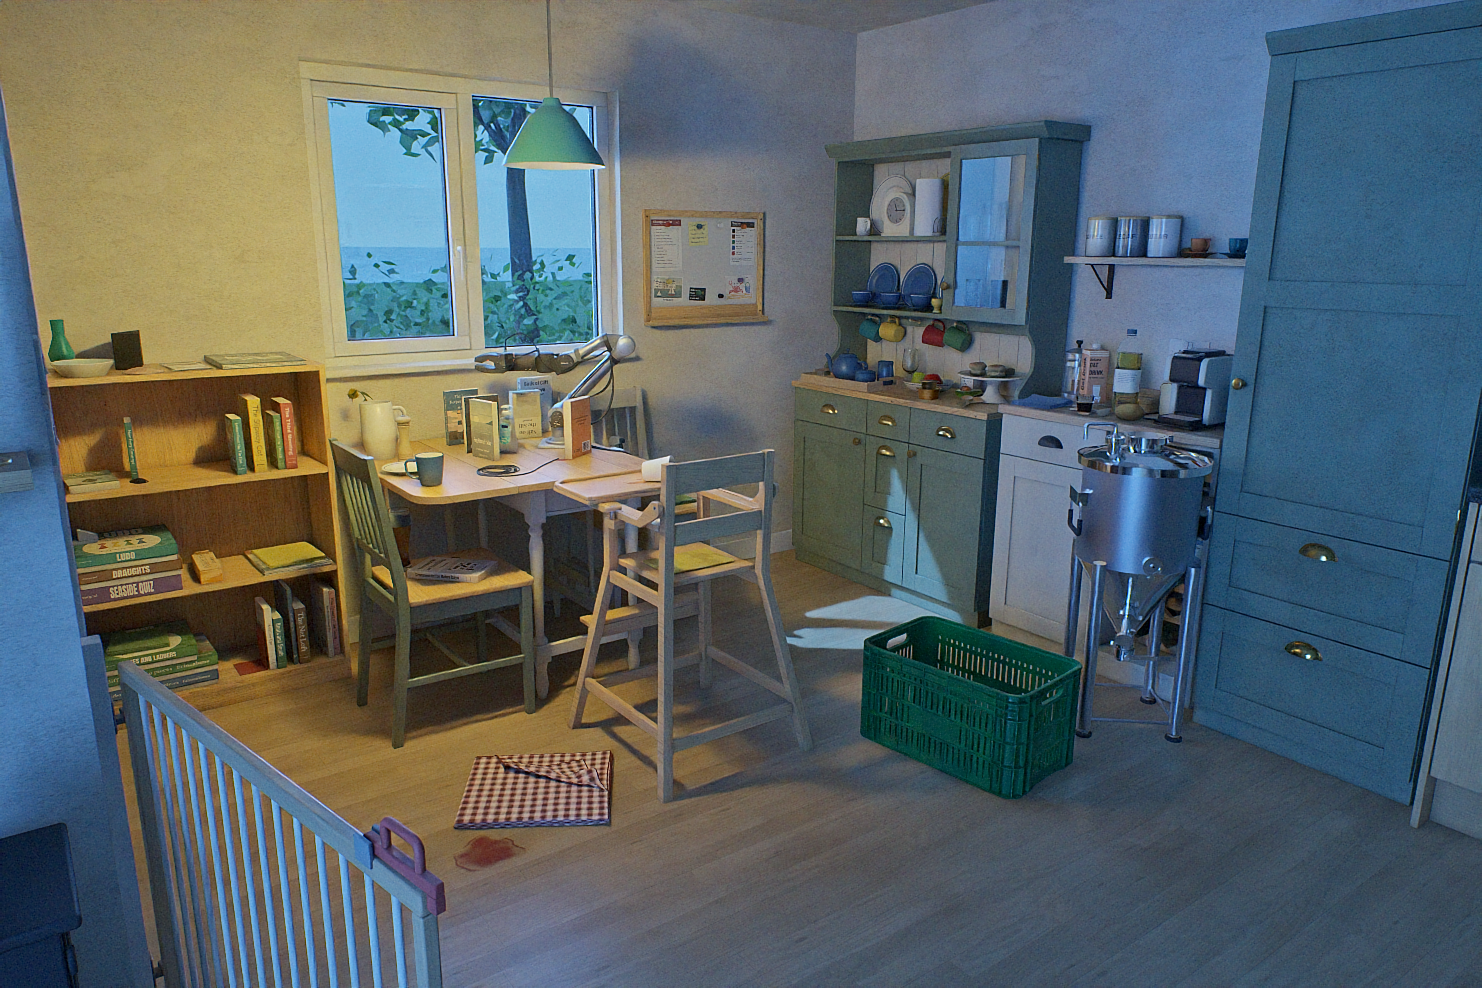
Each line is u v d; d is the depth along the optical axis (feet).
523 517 13.622
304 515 11.839
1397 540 8.691
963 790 9.221
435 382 12.549
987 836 8.503
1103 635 11.807
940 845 8.371
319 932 7.270
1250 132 10.851
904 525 13.791
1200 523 11.801
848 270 15.361
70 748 5.407
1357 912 7.556
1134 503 9.603
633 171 13.561
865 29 14.988
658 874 7.963
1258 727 10.009
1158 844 8.403
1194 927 7.378
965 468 12.769
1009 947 7.156
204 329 10.944
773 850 8.288
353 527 10.391
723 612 13.661
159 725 5.476
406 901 3.745
